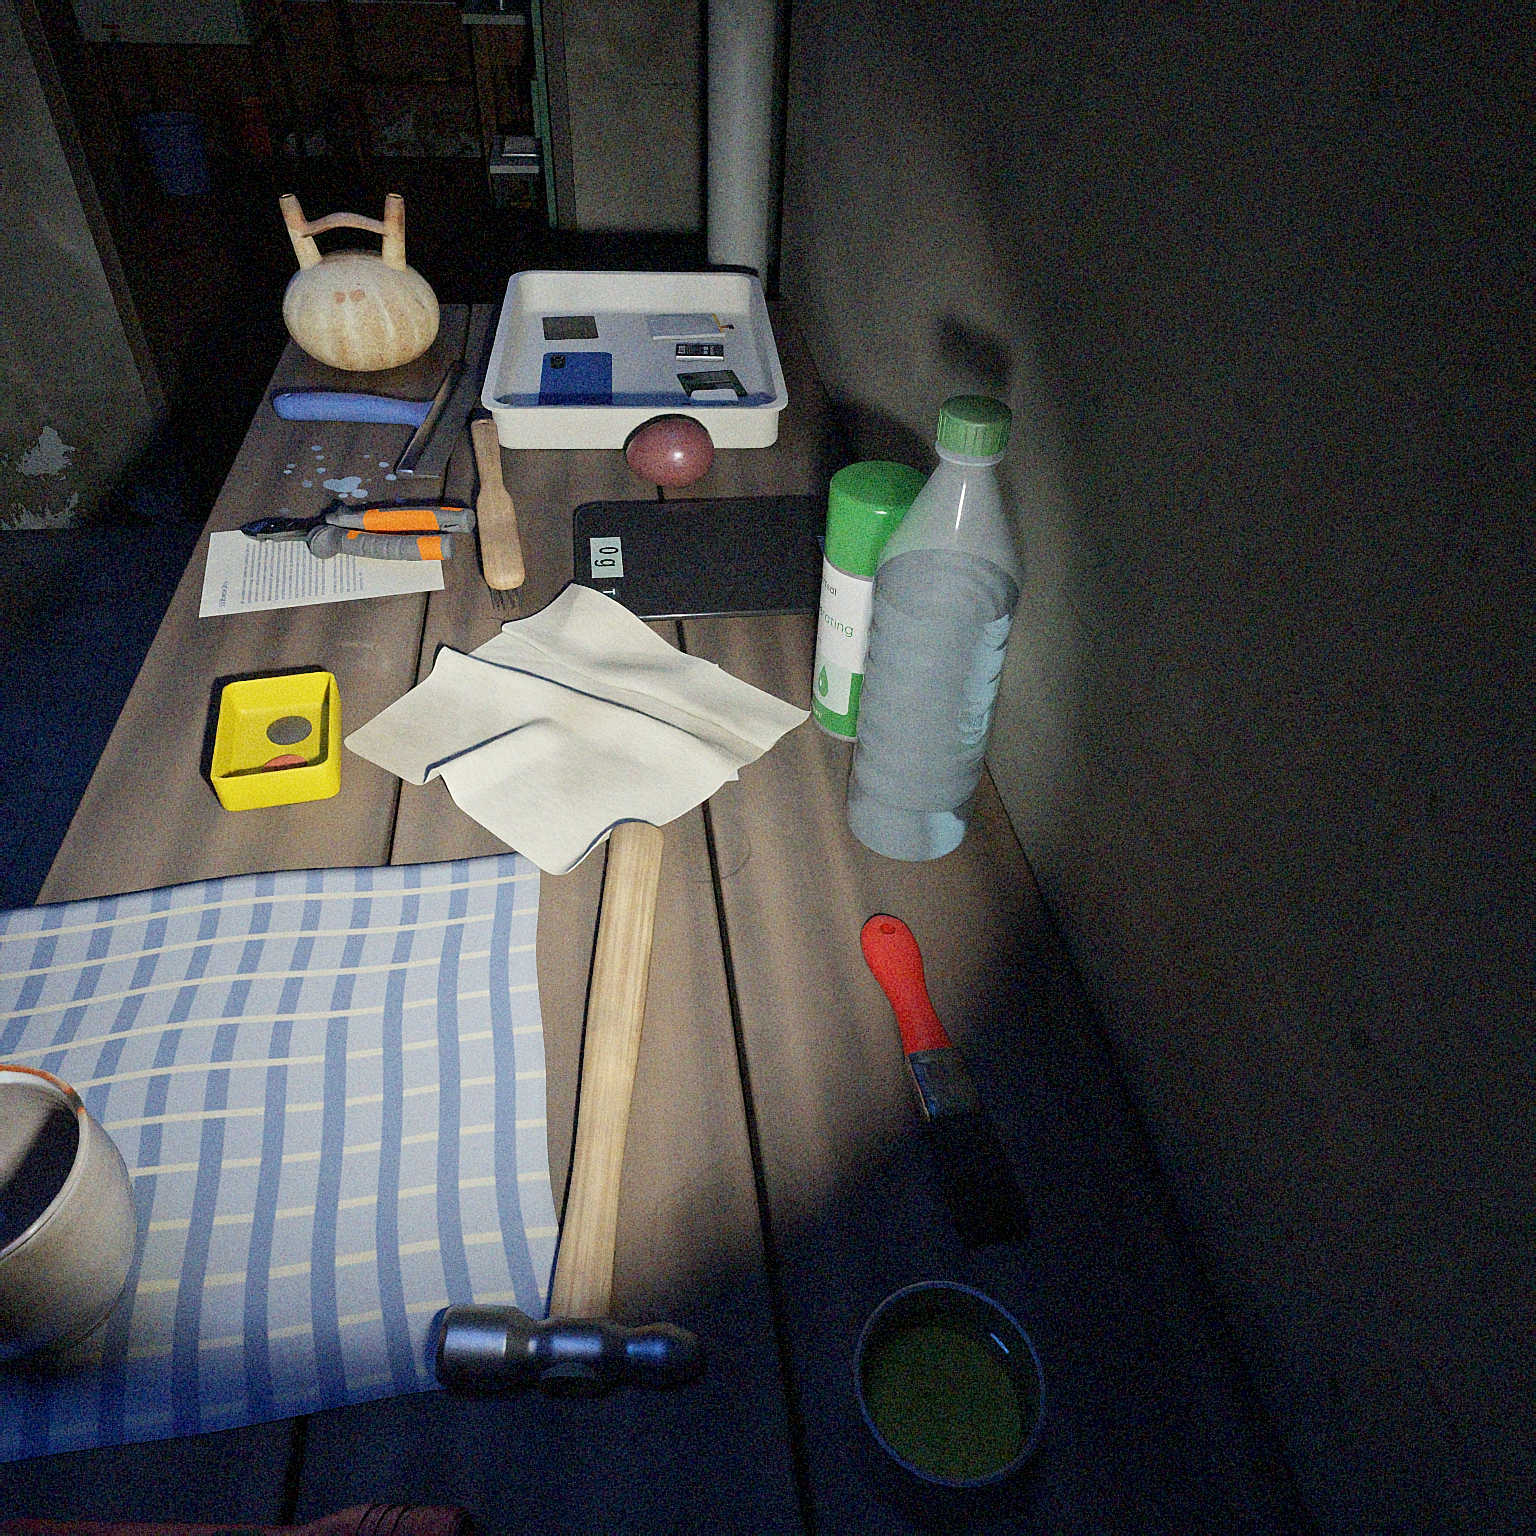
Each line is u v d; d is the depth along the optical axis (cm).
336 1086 55.2
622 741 74.6
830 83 109.9
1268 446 42.0
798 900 65.5
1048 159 60.0
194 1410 44.2
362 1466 43.2
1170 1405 45.9
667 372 120.5
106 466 240.5
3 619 222.0
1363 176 35.9
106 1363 45.4
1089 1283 49.5
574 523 96.7
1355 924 38.7
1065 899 64.2
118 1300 47.1
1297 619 40.9
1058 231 59.3
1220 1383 46.6
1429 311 33.5
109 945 61.0
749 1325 47.6
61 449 236.8
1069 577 60.8
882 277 95.3
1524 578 30.6
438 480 101.5
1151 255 49.7
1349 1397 40.8
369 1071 55.9
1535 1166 31.6
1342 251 37.1
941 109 77.0
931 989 61.1
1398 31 34.0
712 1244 50.1
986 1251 50.4
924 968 62.2
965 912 65.3
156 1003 58.4
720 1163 53.1
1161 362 49.4
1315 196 38.3
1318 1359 42.5
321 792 69.6
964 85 72.2
